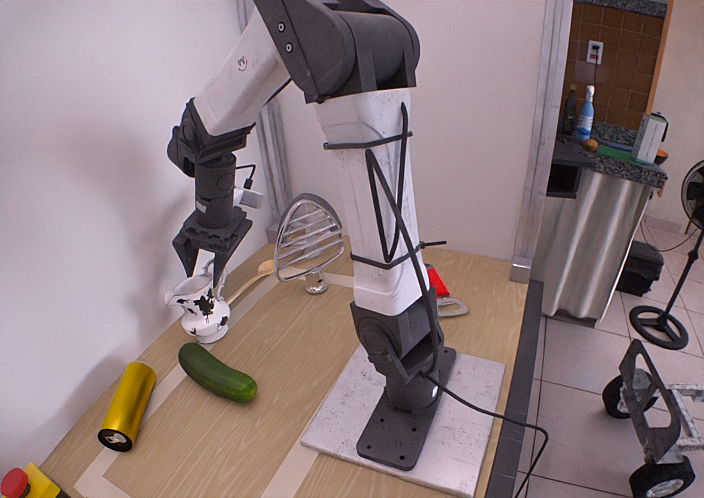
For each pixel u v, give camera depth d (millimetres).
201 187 423
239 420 465
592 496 1267
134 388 446
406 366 403
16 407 355
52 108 290
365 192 282
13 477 300
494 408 458
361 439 419
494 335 571
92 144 365
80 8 256
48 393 403
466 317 604
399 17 218
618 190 1380
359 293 354
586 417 1528
